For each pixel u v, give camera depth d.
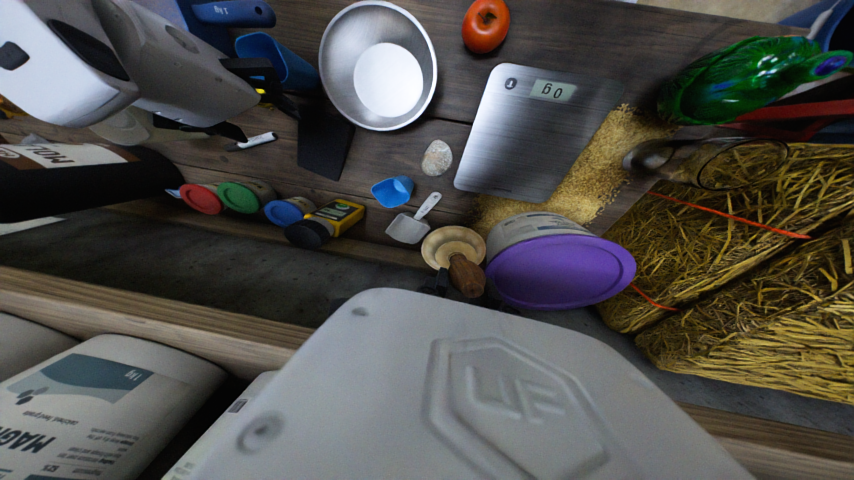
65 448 0.124
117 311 0.151
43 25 0.113
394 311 0.067
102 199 0.443
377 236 0.595
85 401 0.137
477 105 0.365
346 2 0.307
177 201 0.618
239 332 0.151
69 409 0.132
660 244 0.398
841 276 0.230
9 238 0.445
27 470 0.114
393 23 0.289
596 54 0.305
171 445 0.222
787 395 0.390
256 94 0.236
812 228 0.257
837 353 0.274
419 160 0.441
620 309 0.429
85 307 0.151
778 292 0.268
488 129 0.371
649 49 0.295
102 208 0.574
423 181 0.469
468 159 0.409
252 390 0.164
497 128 0.368
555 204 0.458
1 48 0.115
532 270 0.387
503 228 0.458
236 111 0.248
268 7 0.275
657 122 0.344
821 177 0.248
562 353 0.063
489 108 0.351
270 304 0.397
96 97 0.132
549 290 0.415
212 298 0.389
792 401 0.381
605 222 0.471
